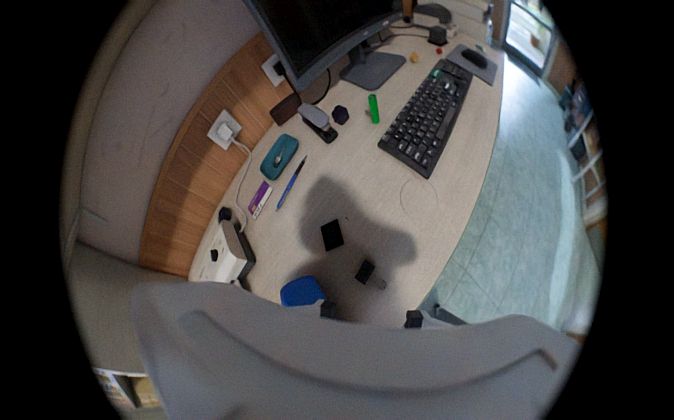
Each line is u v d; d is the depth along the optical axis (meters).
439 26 0.303
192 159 0.336
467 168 0.233
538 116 0.528
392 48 0.413
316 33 0.237
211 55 0.225
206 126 0.325
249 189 0.426
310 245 0.307
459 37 0.331
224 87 0.303
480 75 0.256
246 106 0.387
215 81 0.272
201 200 0.421
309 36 0.234
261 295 0.315
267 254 0.338
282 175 0.388
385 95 0.350
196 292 0.054
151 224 0.282
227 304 0.059
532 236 0.508
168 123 0.230
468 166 0.233
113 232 0.145
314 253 0.299
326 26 0.236
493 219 0.709
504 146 0.750
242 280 0.330
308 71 0.291
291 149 0.399
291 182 0.359
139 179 0.208
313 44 0.252
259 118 0.442
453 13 0.298
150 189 0.253
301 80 0.295
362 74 0.391
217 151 0.392
